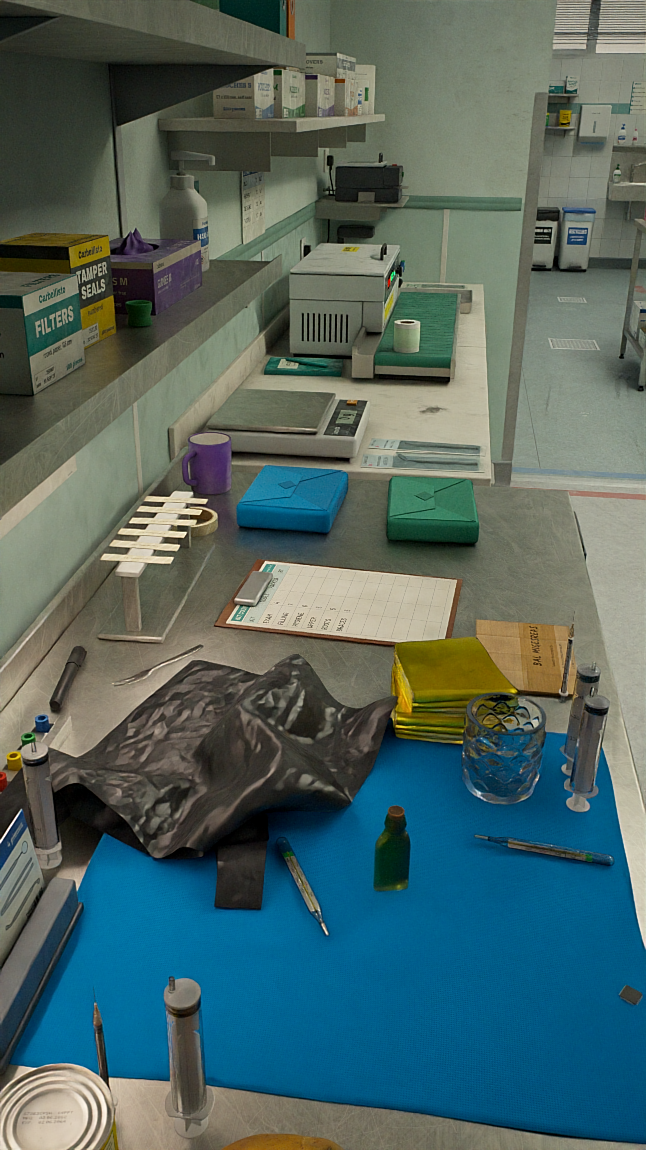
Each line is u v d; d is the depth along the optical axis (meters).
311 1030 0.764
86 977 0.809
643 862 0.939
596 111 9.966
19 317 0.883
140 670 1.250
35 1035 0.758
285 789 0.939
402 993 0.797
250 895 0.881
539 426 5.340
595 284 9.688
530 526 1.691
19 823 0.817
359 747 1.086
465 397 2.518
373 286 2.779
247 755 1.013
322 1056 0.743
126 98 1.587
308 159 3.543
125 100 1.589
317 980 0.808
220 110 1.857
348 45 3.851
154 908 0.878
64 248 1.025
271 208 2.940
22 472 0.735
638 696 2.891
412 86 3.880
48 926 0.805
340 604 1.412
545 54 3.769
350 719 1.146
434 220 4.077
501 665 1.259
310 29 3.396
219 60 1.396
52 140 1.377
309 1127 0.692
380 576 1.497
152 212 1.835
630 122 10.080
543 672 1.245
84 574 1.406
